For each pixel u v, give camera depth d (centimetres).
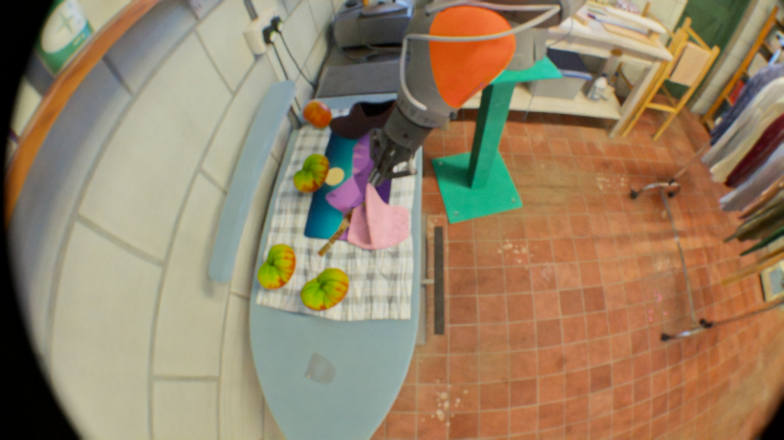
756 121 63.7
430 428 110.8
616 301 135.3
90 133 21.9
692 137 196.5
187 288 44.6
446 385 121.8
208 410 40.9
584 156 185.2
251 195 52.3
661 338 117.4
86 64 10.8
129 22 14.4
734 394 82.8
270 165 82.4
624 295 136.4
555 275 146.3
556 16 33.7
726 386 89.1
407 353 51.3
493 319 137.2
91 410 12.9
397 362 50.5
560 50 170.1
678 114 211.6
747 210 67.6
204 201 52.2
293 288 58.0
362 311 55.5
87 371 15.7
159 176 38.6
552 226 160.7
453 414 114.1
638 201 165.8
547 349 127.0
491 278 147.9
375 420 44.5
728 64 146.5
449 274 150.0
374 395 47.1
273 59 78.0
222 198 58.9
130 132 30.5
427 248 157.6
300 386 47.6
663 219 157.8
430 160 186.4
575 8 33.0
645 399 103.3
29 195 11.0
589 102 179.6
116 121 27.1
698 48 106.5
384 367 50.0
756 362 87.6
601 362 119.6
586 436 99.5
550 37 127.4
